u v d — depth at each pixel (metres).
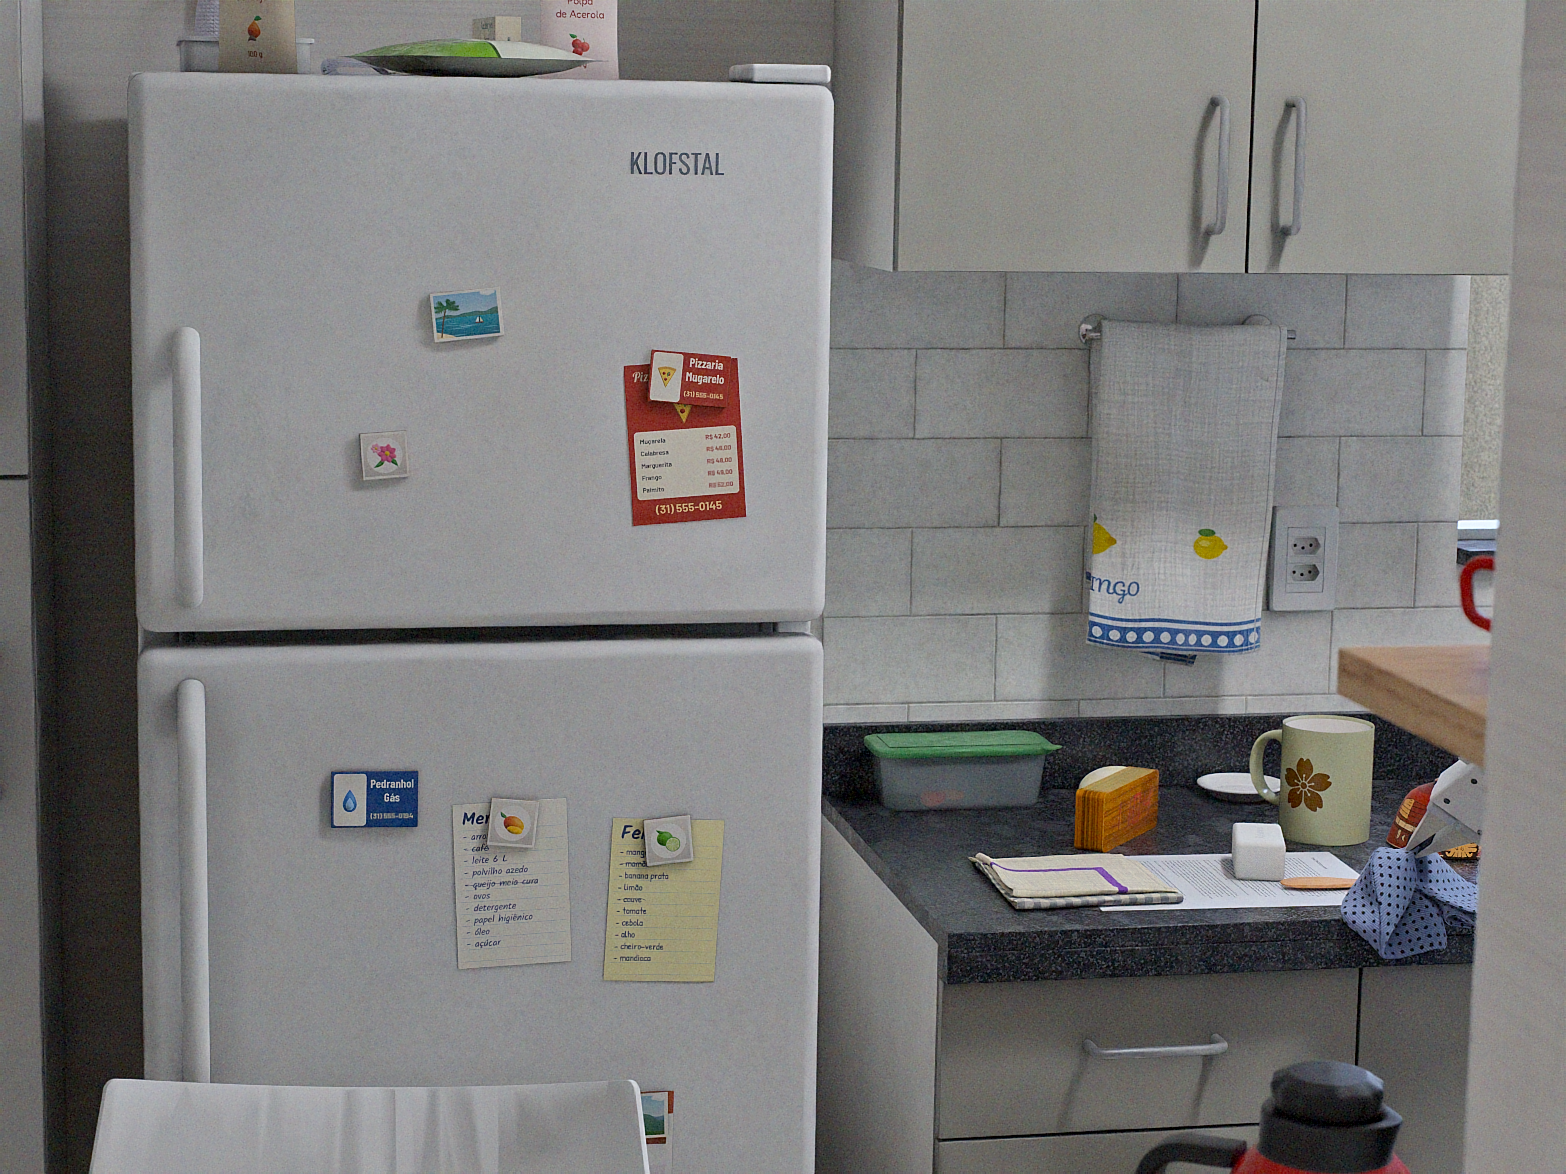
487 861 2.647
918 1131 2.945
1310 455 3.446
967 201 2.992
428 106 2.538
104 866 3.256
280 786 2.602
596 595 2.630
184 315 2.526
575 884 2.666
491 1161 2.343
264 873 2.611
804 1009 2.726
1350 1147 1.510
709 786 2.676
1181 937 2.862
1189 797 3.401
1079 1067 2.887
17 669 2.799
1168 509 3.327
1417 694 1.267
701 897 2.690
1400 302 3.438
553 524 2.613
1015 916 2.880
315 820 2.613
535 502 2.607
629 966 2.687
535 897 2.660
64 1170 3.226
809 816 2.699
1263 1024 2.918
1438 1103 2.967
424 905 2.643
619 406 2.609
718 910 2.695
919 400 3.347
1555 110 1.086
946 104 2.973
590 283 2.588
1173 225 3.037
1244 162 3.042
